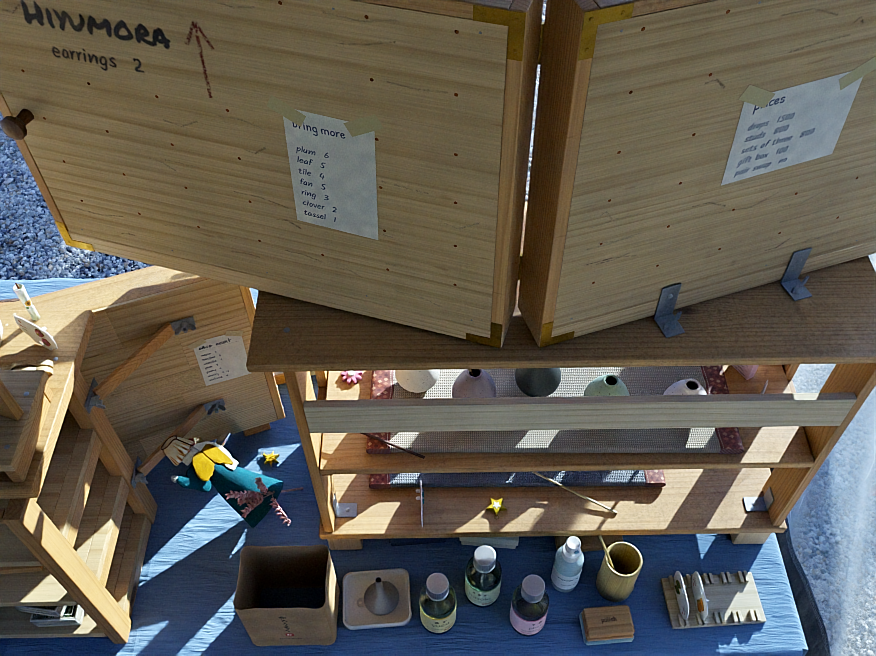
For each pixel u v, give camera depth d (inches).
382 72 23.20
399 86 23.38
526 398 33.92
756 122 25.57
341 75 23.71
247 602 40.87
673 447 37.60
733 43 22.91
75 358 35.53
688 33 22.13
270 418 48.94
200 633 42.40
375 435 38.08
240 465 48.49
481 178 25.01
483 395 37.42
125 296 38.77
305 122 25.43
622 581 41.10
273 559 41.17
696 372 40.18
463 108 23.29
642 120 23.96
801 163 27.83
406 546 45.25
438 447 37.71
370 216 27.68
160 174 29.34
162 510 46.73
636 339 31.27
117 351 40.54
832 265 33.56
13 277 95.46
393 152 25.29
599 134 23.82
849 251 32.92
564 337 30.86
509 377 40.09
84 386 37.45
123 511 42.01
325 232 29.00
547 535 42.92
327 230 28.89
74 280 57.76
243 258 31.55
